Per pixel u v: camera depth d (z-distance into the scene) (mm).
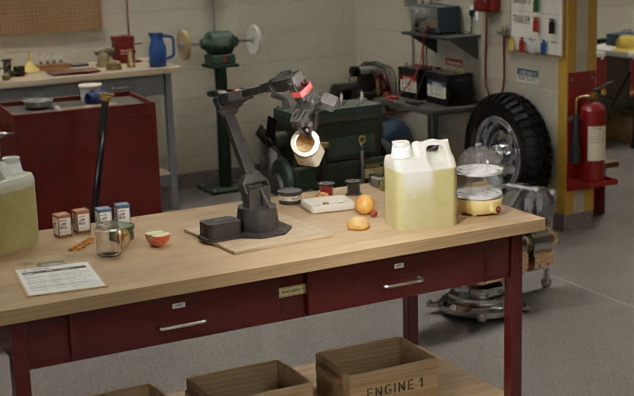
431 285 4027
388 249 3874
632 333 5583
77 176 6192
